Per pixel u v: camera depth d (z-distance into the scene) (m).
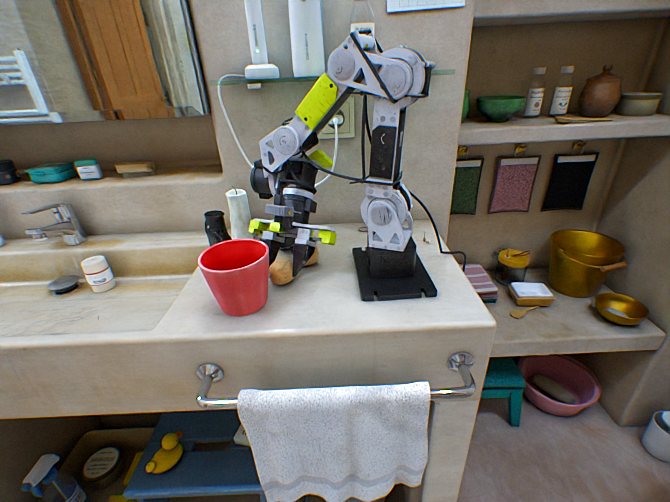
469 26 0.679
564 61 1.081
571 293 1.239
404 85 0.467
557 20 0.961
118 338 0.526
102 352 0.531
